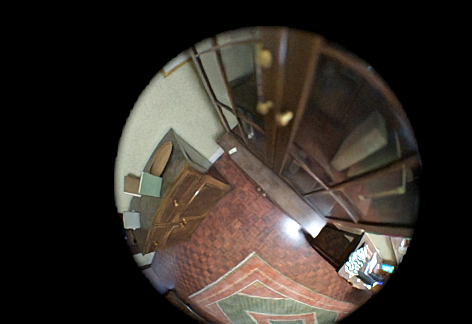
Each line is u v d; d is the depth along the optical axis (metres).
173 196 0.498
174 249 1.110
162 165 0.457
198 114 0.714
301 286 1.012
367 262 0.445
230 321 0.693
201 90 0.537
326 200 0.548
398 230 0.081
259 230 1.239
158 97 0.263
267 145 0.364
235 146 0.641
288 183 0.535
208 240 1.194
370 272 0.366
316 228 0.529
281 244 1.195
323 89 0.251
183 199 0.618
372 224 0.177
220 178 1.058
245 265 1.119
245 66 0.296
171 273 0.945
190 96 0.502
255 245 1.194
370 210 0.239
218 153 1.392
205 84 0.254
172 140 0.502
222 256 1.146
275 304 0.917
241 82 0.377
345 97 0.213
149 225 0.366
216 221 1.259
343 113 0.272
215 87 0.307
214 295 0.927
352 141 0.199
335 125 0.325
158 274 0.839
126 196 0.319
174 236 0.738
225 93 0.376
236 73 0.308
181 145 0.581
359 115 0.221
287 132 0.222
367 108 0.174
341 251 1.126
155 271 0.844
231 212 1.288
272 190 0.579
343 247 1.139
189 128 0.743
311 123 0.323
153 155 0.486
